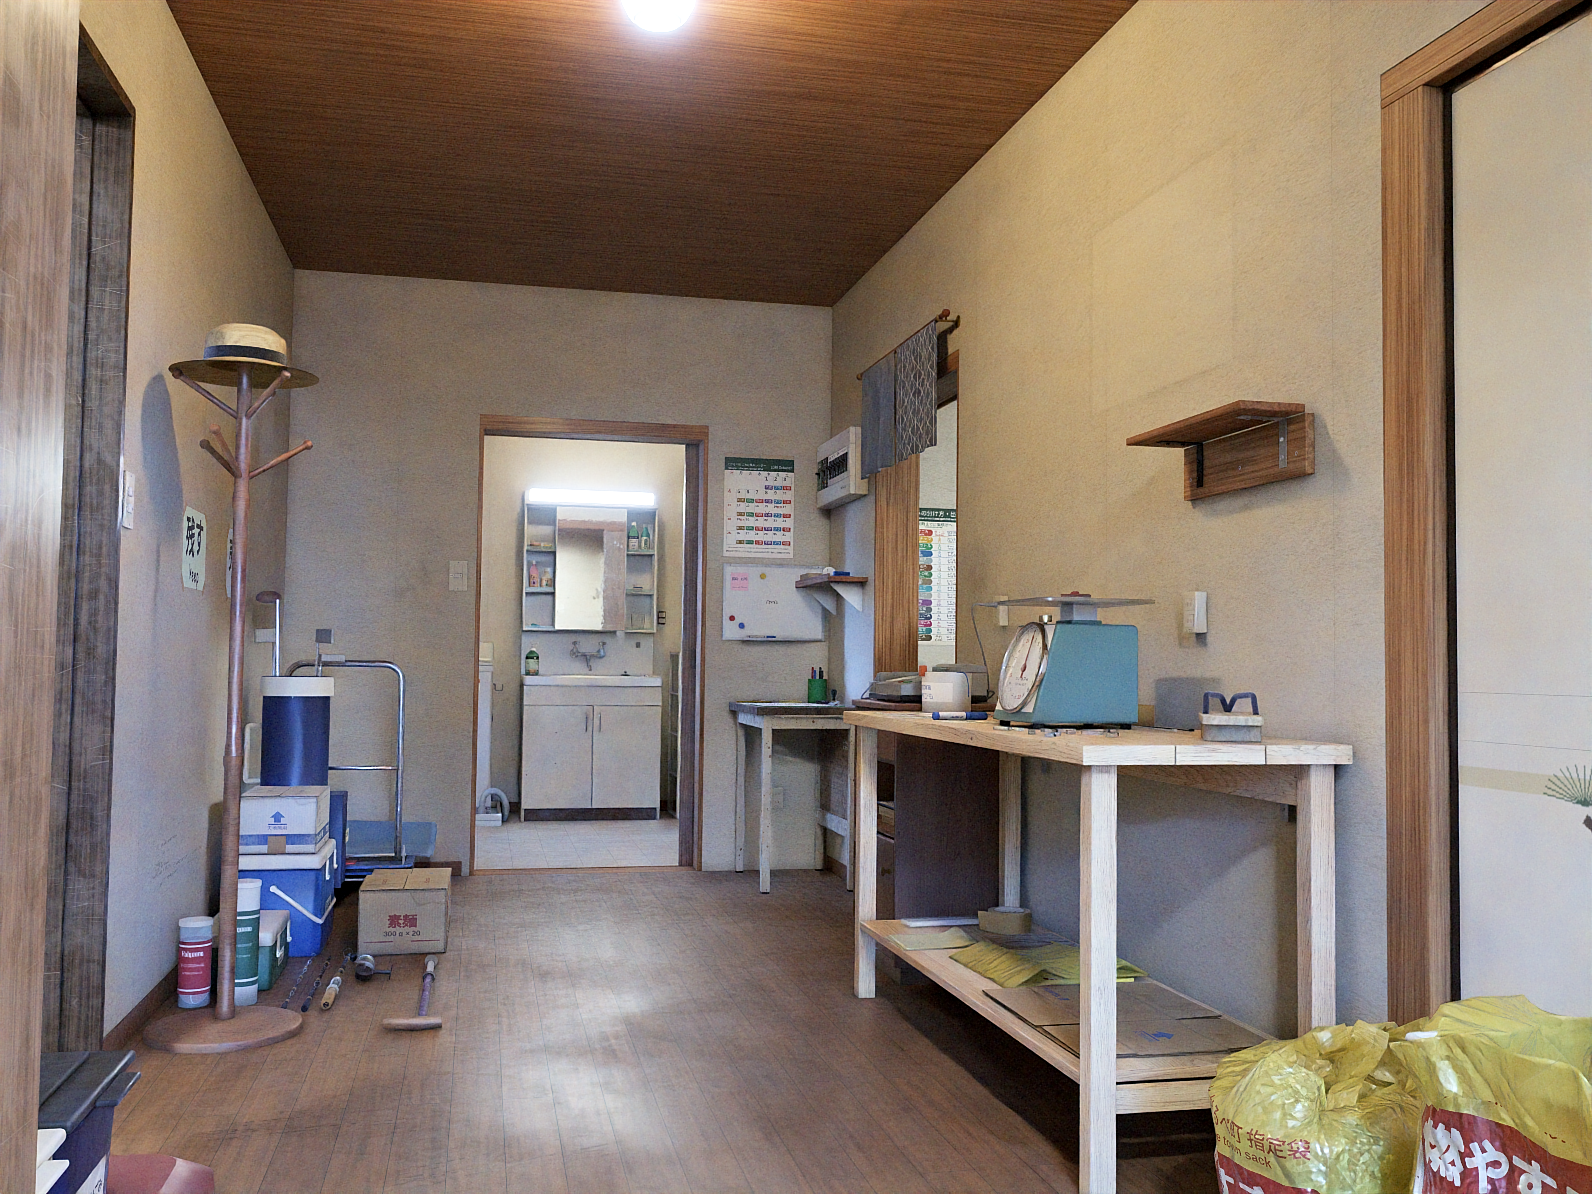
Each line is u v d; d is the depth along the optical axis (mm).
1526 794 2048
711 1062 3066
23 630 735
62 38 778
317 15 3391
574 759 7619
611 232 5080
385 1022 3288
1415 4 2280
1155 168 3161
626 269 5558
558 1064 3037
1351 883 2394
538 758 7577
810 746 5999
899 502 5372
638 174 4471
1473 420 2176
